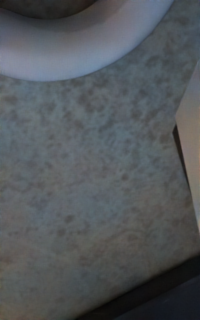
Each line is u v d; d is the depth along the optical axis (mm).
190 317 312
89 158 276
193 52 272
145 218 297
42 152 268
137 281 310
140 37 240
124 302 303
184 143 68
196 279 304
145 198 293
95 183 282
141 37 241
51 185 275
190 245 312
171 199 298
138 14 235
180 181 296
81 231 289
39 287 293
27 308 296
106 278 304
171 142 286
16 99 256
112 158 280
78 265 296
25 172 269
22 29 226
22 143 264
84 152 274
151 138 282
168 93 276
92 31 234
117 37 236
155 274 312
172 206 300
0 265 282
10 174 267
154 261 309
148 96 274
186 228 307
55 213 281
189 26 267
